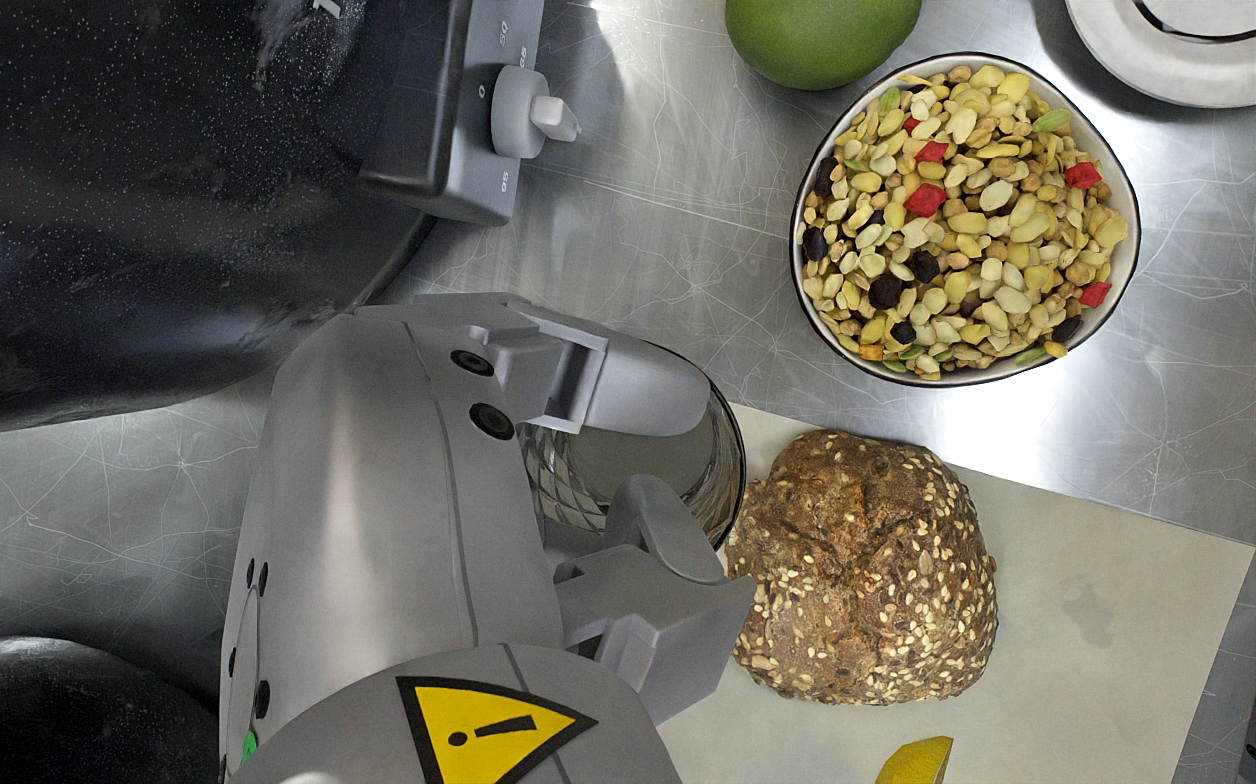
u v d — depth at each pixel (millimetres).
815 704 365
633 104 352
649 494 197
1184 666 342
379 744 83
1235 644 339
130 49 155
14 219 156
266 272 245
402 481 115
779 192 347
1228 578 337
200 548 399
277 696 103
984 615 325
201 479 396
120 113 161
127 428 399
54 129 150
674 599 152
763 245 350
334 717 87
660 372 204
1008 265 268
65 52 144
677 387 206
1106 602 344
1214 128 324
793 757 368
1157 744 346
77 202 165
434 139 249
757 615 341
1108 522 341
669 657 149
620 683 103
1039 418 341
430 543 111
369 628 101
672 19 347
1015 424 343
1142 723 347
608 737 89
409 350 142
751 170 348
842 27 287
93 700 346
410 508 113
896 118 278
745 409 357
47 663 361
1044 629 348
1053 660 349
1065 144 279
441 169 251
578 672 97
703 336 357
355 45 222
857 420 351
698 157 351
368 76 234
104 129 160
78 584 410
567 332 198
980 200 266
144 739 341
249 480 392
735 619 165
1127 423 337
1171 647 342
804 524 330
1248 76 308
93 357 216
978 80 279
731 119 347
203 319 240
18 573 413
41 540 410
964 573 318
